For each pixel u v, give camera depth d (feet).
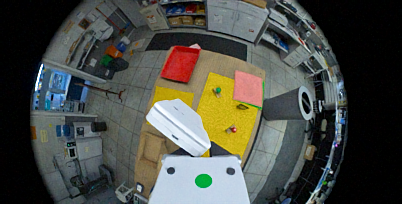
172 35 5.180
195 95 1.860
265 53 4.059
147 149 2.011
